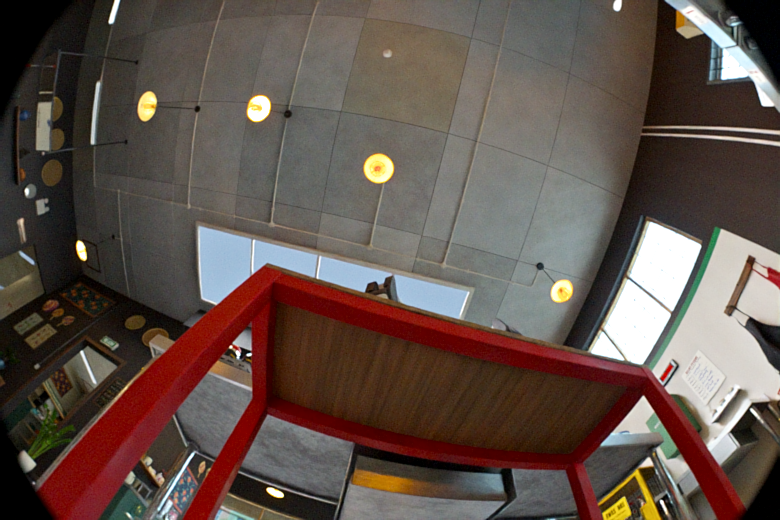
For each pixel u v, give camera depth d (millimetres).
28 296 3095
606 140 2938
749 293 1231
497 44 2687
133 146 3388
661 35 2113
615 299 3172
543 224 3427
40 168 2754
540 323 3922
